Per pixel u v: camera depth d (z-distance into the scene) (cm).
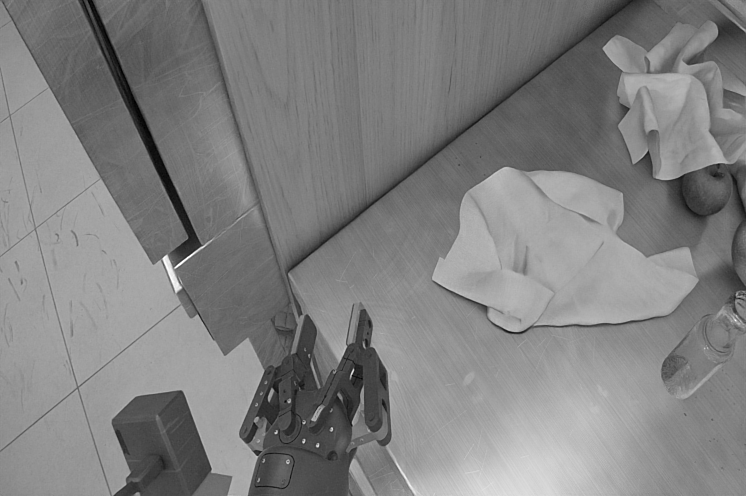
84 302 164.8
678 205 62.7
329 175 57.1
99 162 40.1
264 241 60.1
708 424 50.9
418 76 56.9
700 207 59.1
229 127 46.8
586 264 59.5
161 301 163.6
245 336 69.3
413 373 55.6
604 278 57.9
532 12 63.9
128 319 161.4
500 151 67.5
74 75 34.6
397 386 55.1
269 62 42.7
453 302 58.8
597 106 70.2
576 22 73.0
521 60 69.3
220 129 46.2
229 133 47.2
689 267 58.2
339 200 61.1
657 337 55.5
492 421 52.9
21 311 164.4
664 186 64.0
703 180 57.9
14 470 141.2
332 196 59.7
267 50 41.8
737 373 53.0
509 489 49.9
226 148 48.0
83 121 37.1
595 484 49.4
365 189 63.3
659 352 54.7
